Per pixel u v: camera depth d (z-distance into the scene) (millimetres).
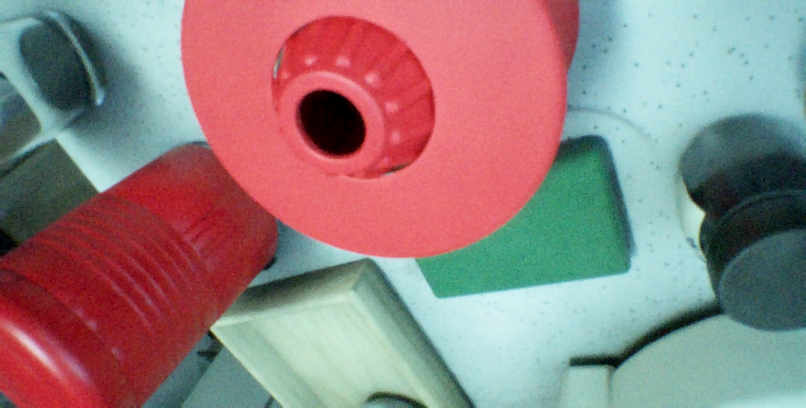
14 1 249
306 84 116
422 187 140
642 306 242
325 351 338
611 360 271
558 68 110
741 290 141
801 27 152
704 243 187
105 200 211
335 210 155
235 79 137
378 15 115
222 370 1292
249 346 339
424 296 285
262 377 342
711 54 167
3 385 190
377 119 116
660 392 208
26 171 1812
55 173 1754
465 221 142
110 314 176
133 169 298
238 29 128
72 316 166
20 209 1995
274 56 129
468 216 141
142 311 187
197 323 217
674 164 196
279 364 357
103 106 274
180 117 261
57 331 160
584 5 172
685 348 212
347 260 286
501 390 316
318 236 164
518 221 214
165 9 224
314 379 365
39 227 2026
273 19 123
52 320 160
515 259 226
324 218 158
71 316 165
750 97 171
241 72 135
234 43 130
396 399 342
